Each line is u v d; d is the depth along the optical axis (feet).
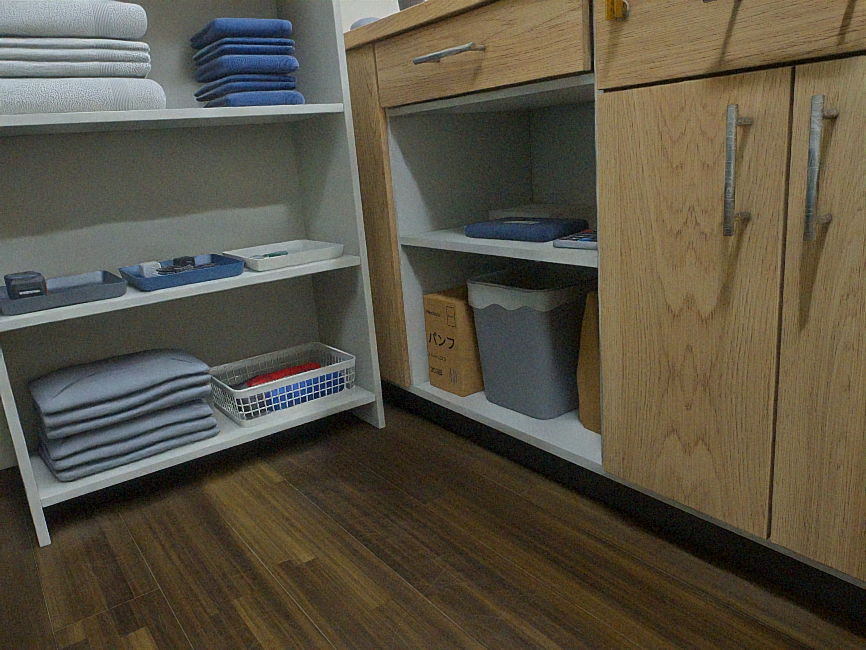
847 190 2.359
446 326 4.857
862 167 2.306
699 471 3.128
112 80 3.913
